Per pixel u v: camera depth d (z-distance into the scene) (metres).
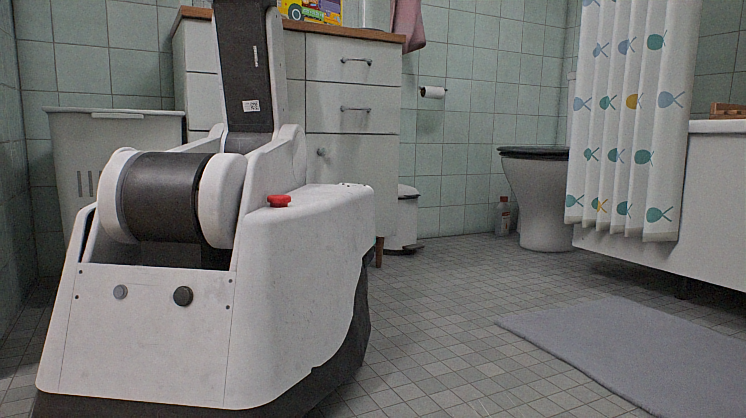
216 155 0.734
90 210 0.738
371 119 1.599
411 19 1.851
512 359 1.067
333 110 1.530
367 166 1.619
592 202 1.509
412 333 1.193
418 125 2.144
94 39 1.526
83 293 0.706
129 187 0.703
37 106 1.484
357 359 0.892
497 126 2.358
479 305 1.398
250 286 0.687
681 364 1.049
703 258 1.300
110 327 0.693
